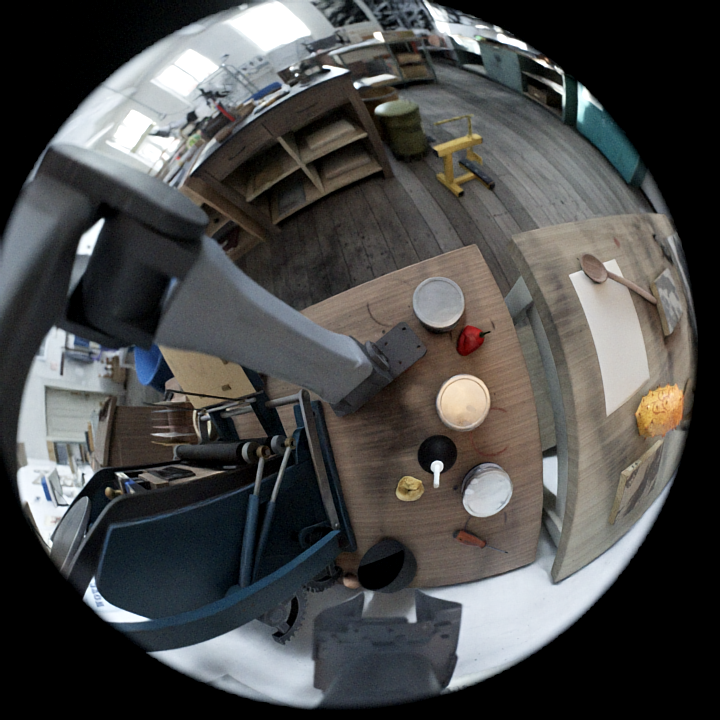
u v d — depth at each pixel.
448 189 1.111
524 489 0.247
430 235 1.136
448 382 0.296
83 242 2.235
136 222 0.058
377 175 1.348
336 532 0.239
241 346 0.138
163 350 0.385
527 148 0.821
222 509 0.190
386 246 1.243
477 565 0.240
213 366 0.360
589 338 0.168
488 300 0.327
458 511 0.291
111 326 0.078
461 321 0.344
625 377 0.123
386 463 0.362
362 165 1.261
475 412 0.274
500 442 0.287
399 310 0.392
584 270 0.165
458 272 0.354
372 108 1.006
